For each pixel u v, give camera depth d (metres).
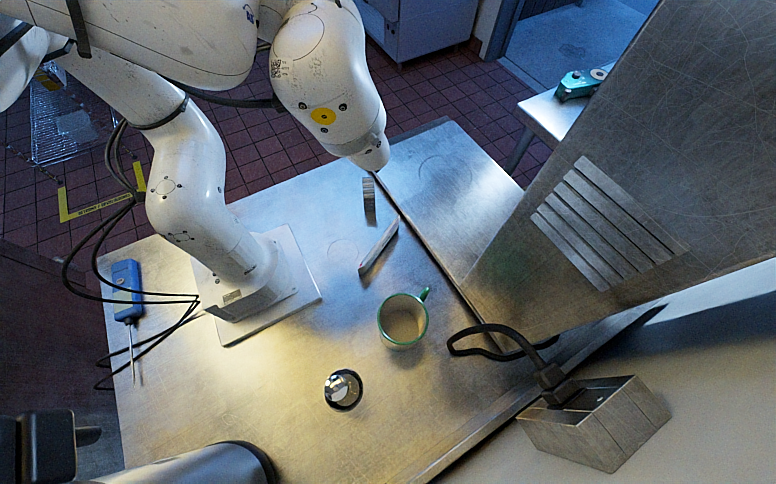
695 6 0.147
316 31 0.213
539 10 2.703
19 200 1.744
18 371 0.470
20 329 0.503
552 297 0.338
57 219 1.686
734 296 0.369
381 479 0.443
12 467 0.204
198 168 0.354
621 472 0.209
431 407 0.489
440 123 0.816
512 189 0.675
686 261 0.201
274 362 0.518
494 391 0.502
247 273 0.473
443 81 2.353
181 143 0.360
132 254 0.612
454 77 2.380
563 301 0.325
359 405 0.489
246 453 0.418
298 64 0.214
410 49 2.228
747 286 0.373
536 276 0.347
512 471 0.304
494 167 0.705
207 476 0.313
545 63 2.490
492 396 0.499
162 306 0.561
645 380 0.310
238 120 2.098
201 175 0.353
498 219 0.635
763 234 0.162
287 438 0.466
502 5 2.122
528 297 0.379
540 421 0.276
